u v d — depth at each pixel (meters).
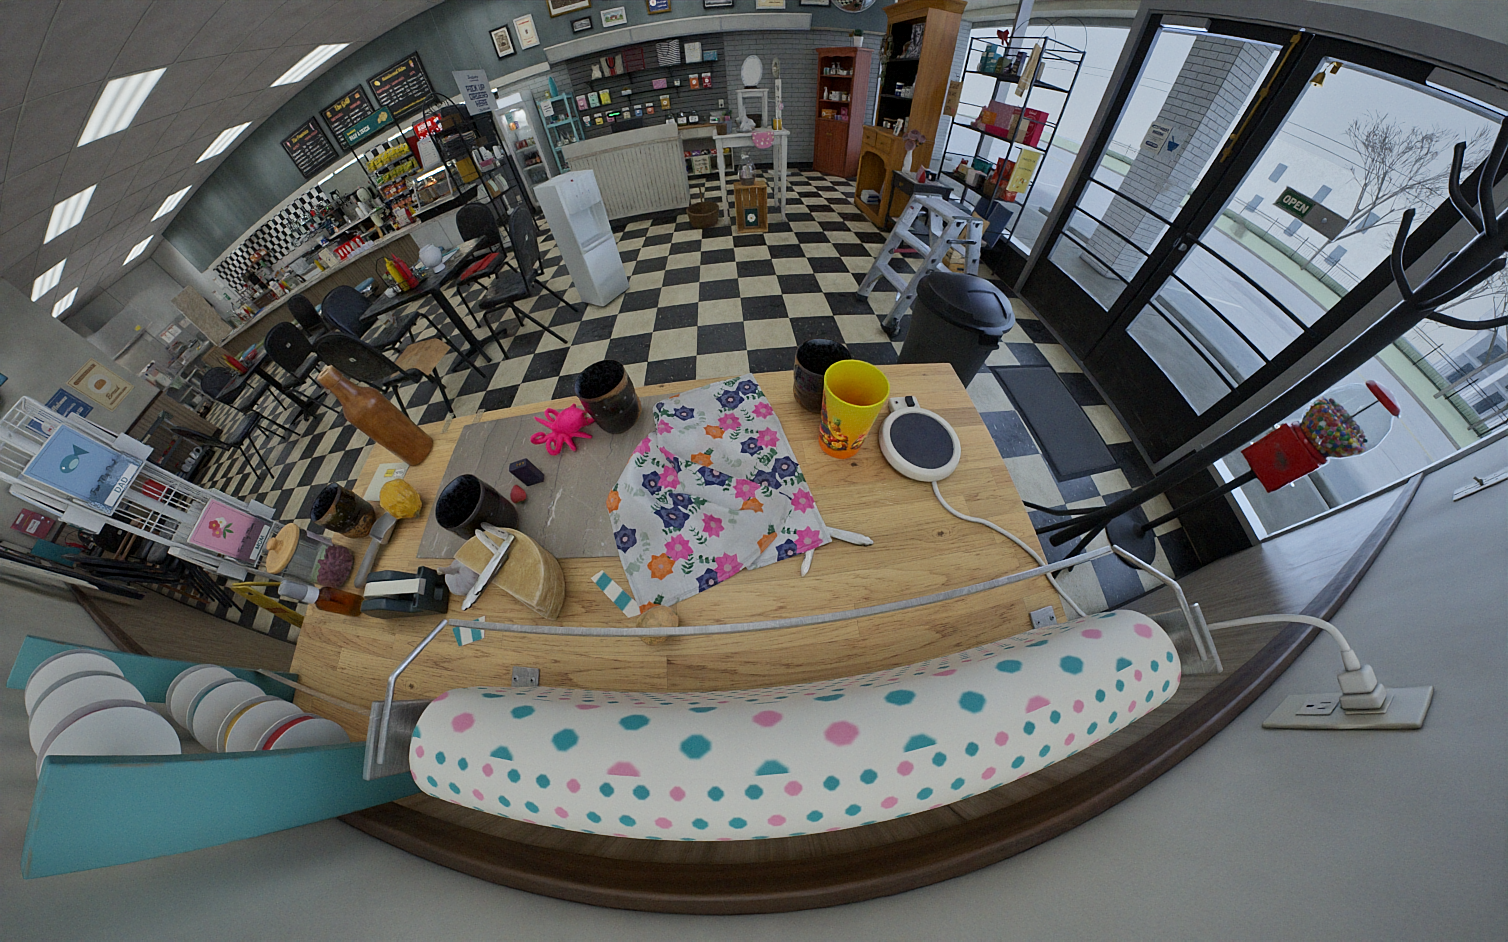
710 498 0.435
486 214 1.975
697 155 3.993
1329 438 0.342
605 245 2.031
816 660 0.336
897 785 0.137
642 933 0.106
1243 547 0.822
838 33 2.766
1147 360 1.329
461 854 0.131
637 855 0.185
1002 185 1.882
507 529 0.346
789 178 4.091
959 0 1.187
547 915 0.107
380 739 0.135
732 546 0.400
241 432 1.399
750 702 0.211
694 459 0.464
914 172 2.400
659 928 0.111
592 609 0.374
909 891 0.124
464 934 0.075
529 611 0.371
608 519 0.435
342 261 2.745
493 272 2.096
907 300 1.776
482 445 0.518
